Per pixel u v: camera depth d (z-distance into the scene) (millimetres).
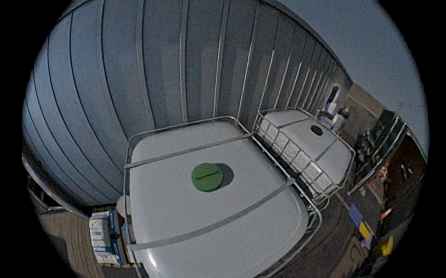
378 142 1597
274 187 609
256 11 636
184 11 482
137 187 509
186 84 869
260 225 444
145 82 690
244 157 766
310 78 1553
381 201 1222
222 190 570
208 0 481
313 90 1826
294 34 907
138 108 783
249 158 764
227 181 615
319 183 774
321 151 893
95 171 803
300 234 403
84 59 308
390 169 1764
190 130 934
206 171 596
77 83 357
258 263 309
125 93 658
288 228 429
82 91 420
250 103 1321
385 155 1017
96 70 423
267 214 487
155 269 230
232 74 992
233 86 1080
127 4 256
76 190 701
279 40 920
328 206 1629
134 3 280
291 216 477
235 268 290
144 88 711
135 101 738
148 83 715
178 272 245
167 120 984
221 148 805
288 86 1432
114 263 472
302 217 474
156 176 577
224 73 954
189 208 477
